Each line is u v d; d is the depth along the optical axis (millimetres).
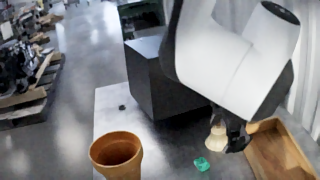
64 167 2055
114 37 4864
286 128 726
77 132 2465
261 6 330
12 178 1952
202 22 295
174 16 284
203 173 707
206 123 897
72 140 2365
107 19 6264
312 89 741
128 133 714
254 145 751
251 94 297
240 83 300
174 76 353
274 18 313
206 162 715
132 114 1007
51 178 1949
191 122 914
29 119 2749
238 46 310
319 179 527
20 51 2524
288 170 636
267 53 302
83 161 2101
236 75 301
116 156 743
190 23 280
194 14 265
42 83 3259
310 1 620
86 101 2955
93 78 3452
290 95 866
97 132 938
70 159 2137
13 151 2294
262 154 712
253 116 309
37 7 6079
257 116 309
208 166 705
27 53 2910
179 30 298
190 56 320
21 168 2069
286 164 656
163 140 854
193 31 297
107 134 717
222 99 324
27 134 2530
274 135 770
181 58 326
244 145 499
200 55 316
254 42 320
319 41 646
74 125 2573
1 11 9307
